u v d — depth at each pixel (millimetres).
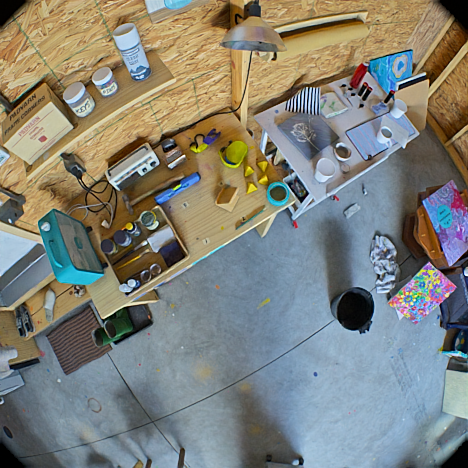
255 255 2103
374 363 1918
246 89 1143
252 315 2019
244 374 1932
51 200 1138
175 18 682
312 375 1919
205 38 836
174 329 2003
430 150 2285
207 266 2091
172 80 732
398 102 1390
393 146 1434
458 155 2243
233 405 1881
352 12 966
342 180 1390
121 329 1731
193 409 1874
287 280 2065
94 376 1917
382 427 1784
